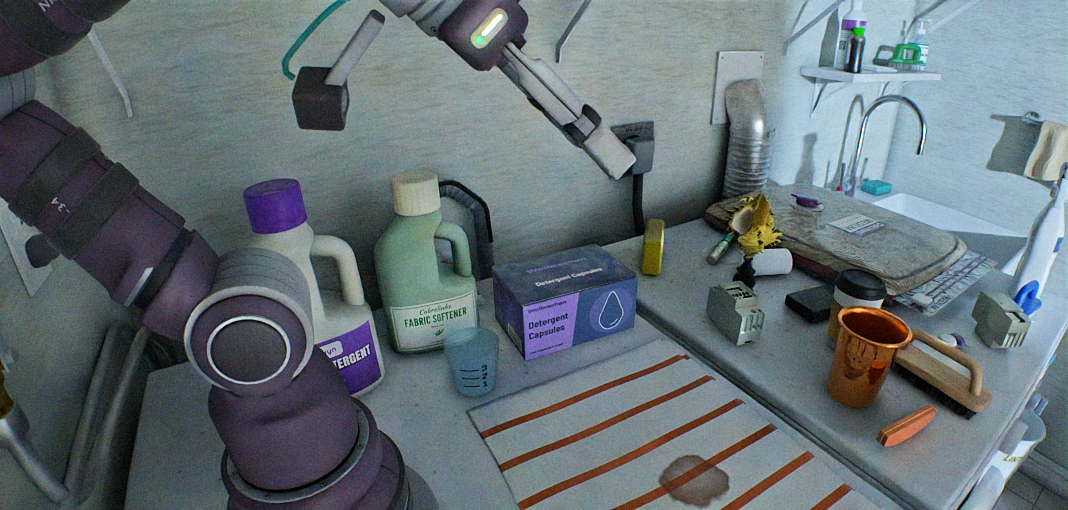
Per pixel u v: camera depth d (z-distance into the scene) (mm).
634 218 1092
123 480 483
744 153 1129
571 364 626
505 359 637
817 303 705
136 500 414
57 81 511
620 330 687
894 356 493
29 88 177
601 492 448
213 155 660
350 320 531
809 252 809
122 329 534
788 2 1137
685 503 432
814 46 1250
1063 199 626
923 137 1239
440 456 492
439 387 589
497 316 715
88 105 545
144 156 609
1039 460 1358
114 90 558
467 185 893
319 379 286
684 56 1035
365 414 341
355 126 753
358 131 758
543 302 608
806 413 531
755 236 697
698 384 579
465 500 444
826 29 1252
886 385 562
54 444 361
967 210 1492
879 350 487
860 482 439
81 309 500
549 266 686
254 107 666
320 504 276
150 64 572
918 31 1380
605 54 934
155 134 607
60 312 444
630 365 616
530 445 502
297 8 645
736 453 482
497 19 197
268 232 459
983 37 1303
